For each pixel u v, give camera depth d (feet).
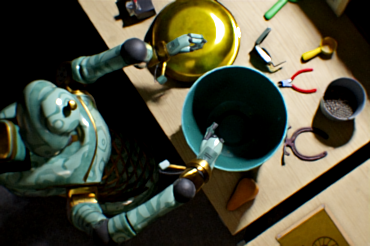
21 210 8.328
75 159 4.848
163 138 8.354
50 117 3.805
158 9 6.167
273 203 5.735
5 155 4.592
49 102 3.825
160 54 5.431
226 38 5.802
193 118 5.672
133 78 6.058
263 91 5.541
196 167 4.338
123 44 4.774
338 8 5.844
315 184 8.085
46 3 8.842
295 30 6.018
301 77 5.929
